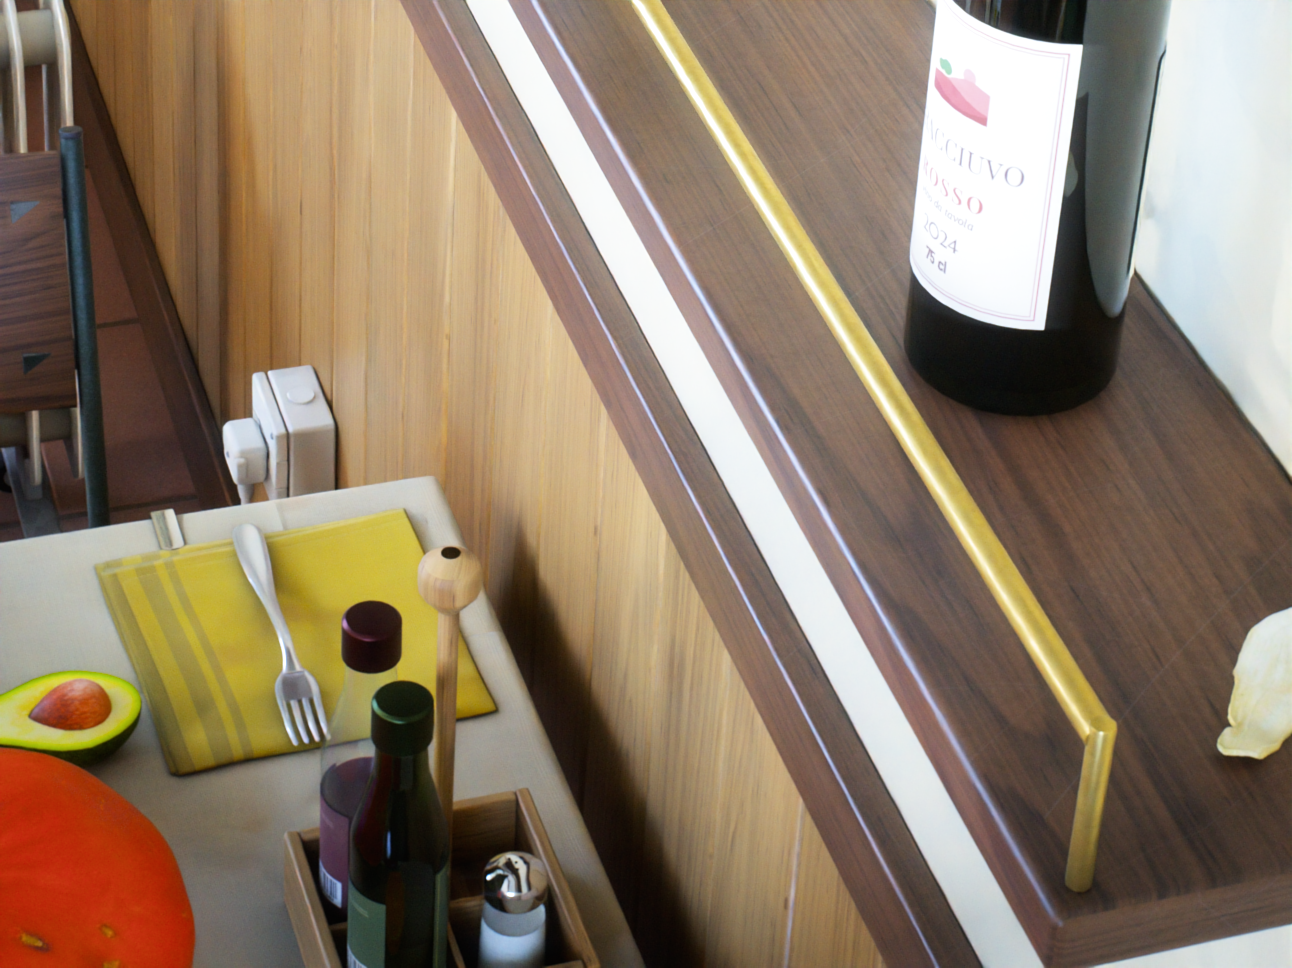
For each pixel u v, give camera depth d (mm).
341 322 2653
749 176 1183
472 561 1696
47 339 2414
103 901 1611
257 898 1870
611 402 1870
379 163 2459
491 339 2202
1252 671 1061
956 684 1052
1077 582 1097
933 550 1107
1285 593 1099
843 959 1666
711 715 1830
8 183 2376
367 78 2468
